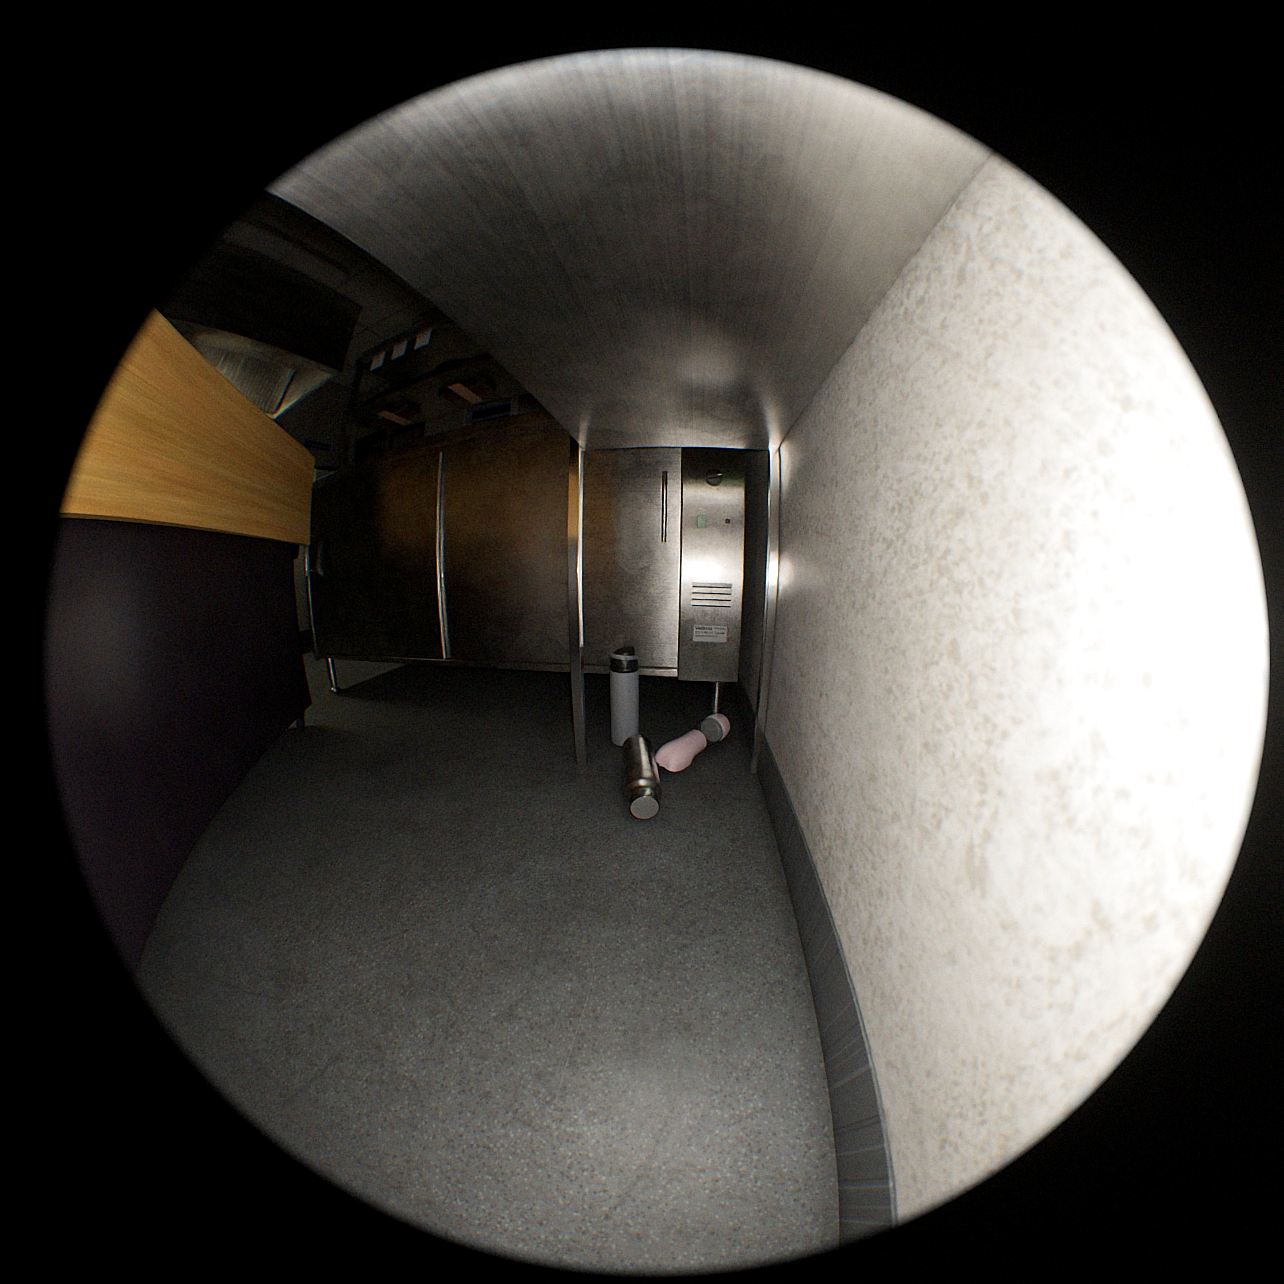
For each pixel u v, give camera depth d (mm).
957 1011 88
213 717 348
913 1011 122
